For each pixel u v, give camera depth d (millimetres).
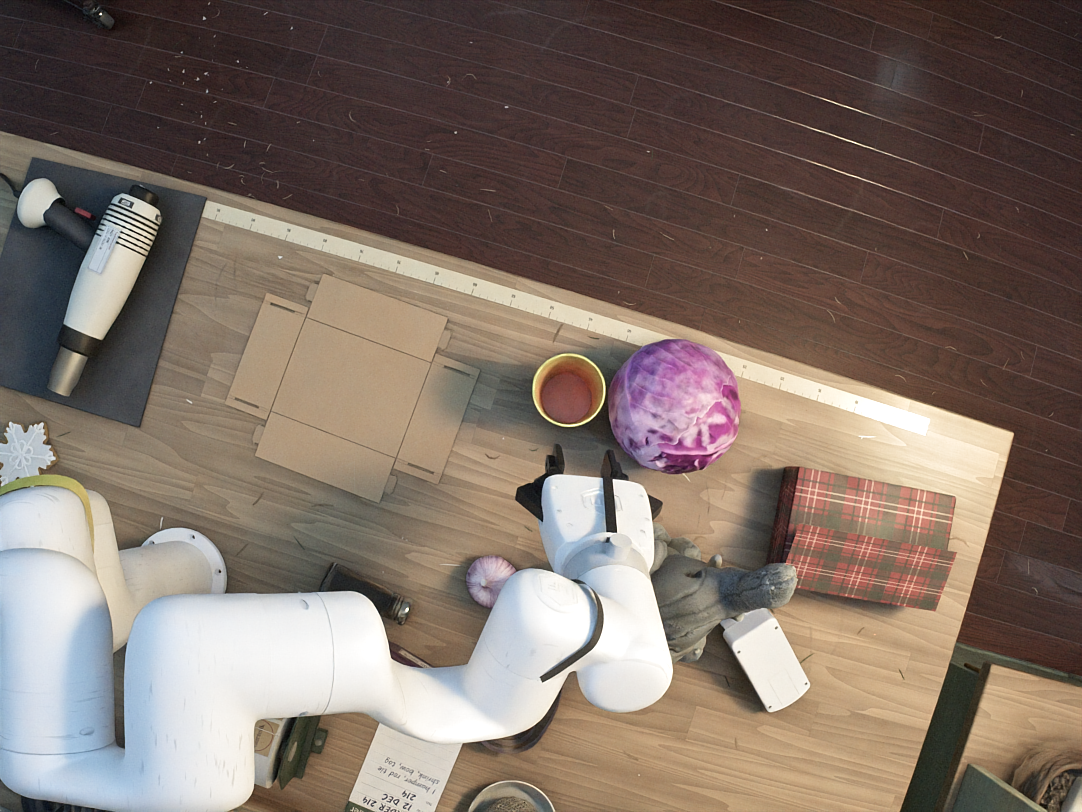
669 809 1128
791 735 1132
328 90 2110
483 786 1133
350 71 2112
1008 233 2072
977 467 1148
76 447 1164
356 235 1175
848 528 1077
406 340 1164
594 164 2092
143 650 552
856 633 1138
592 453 1155
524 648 676
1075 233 2071
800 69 2100
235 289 1173
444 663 1142
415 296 1169
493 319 1167
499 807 1082
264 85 2113
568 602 685
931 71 2097
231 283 1173
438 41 2114
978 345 2058
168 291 1170
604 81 2103
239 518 1156
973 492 1147
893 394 1156
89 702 589
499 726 716
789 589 878
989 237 2072
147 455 1162
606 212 2085
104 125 2113
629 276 2076
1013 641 2017
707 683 1137
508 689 697
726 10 2111
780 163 2087
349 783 1135
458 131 2100
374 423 1158
